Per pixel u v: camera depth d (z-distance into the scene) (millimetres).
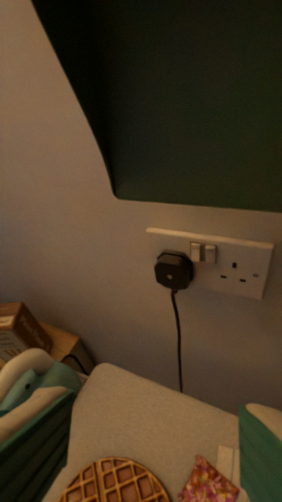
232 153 149
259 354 392
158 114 158
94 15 145
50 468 71
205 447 358
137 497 322
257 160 144
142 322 495
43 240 456
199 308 382
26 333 585
